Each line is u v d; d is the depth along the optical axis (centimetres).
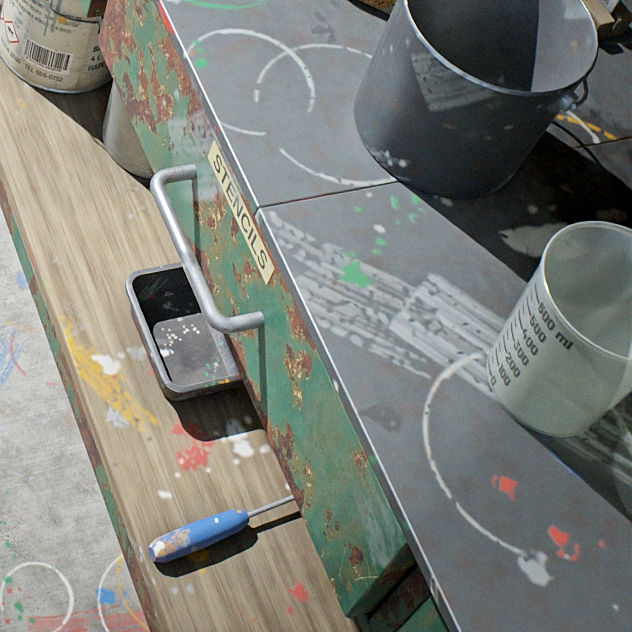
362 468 97.4
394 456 95.0
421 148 106.3
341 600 103.2
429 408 97.7
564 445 97.6
